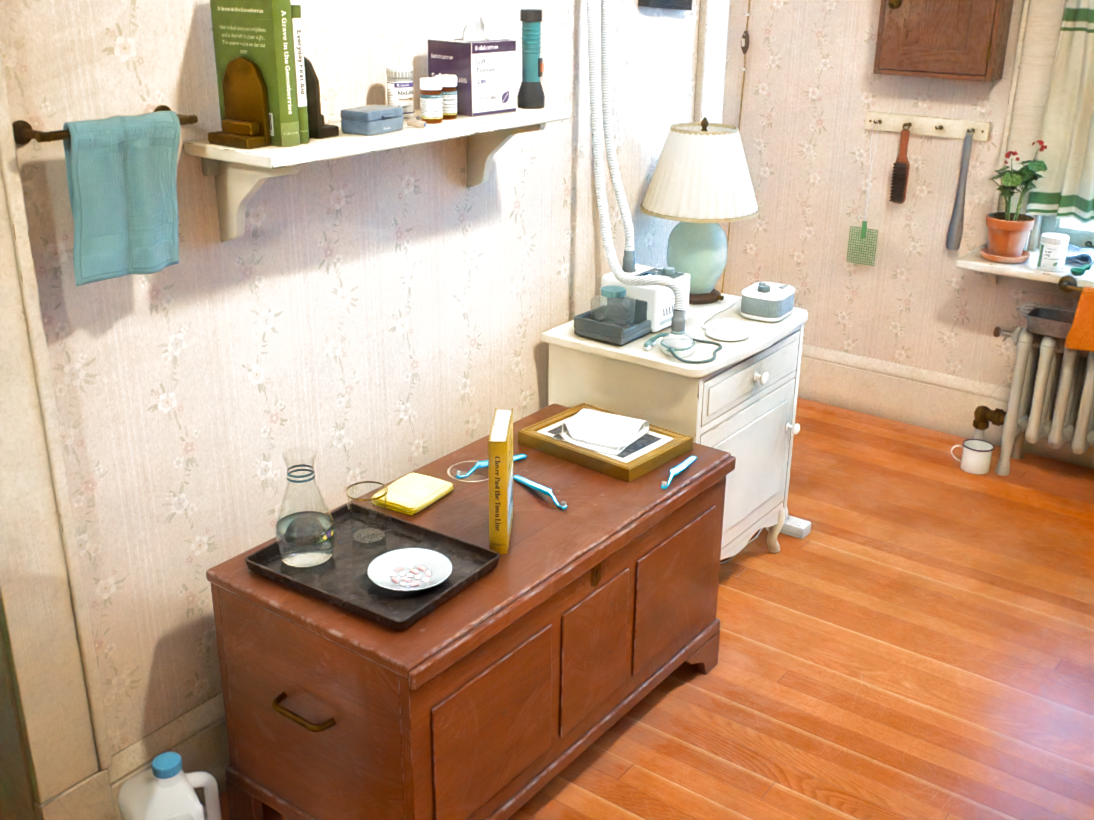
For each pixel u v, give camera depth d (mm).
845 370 3837
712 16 2841
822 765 2164
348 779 1763
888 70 3375
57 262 1602
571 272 2629
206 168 1751
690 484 2157
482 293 2384
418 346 2259
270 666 1802
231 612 1825
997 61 3226
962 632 2598
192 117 1643
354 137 1775
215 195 1790
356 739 1719
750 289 2653
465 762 1756
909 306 3661
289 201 1912
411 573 1797
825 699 2356
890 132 3537
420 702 1635
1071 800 2082
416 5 2045
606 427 2317
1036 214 3312
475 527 1972
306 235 1959
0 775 1811
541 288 2549
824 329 3861
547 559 1871
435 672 1620
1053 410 3466
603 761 2167
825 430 3699
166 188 1627
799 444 3590
